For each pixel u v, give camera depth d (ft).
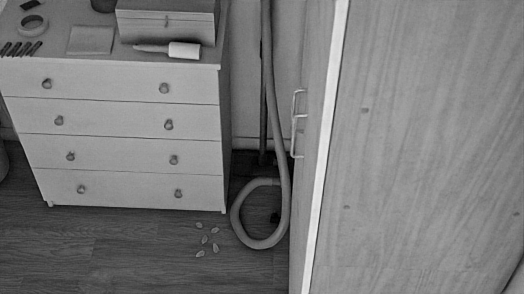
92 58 7.072
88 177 8.681
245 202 9.462
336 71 3.381
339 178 4.038
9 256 8.771
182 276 8.634
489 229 4.398
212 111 7.657
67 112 7.750
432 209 4.249
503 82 3.394
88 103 7.624
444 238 4.497
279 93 9.244
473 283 4.940
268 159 9.857
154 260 8.785
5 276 8.571
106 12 7.579
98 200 9.064
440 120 3.622
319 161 3.929
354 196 4.171
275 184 9.241
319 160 3.922
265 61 7.431
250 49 8.653
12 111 7.768
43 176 8.696
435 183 4.044
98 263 8.733
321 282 5.002
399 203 4.212
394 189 4.103
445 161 3.884
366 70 3.362
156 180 8.682
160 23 7.006
